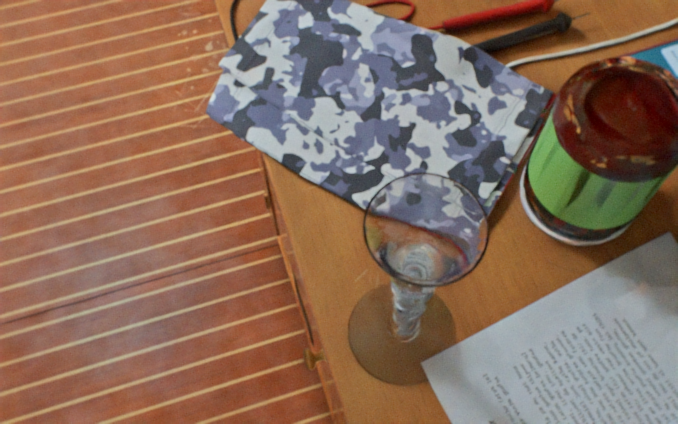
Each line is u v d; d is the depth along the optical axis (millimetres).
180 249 1504
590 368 491
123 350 1412
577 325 504
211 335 1426
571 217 495
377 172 548
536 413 478
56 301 1454
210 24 1757
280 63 585
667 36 613
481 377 488
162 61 1709
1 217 1532
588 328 503
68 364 1399
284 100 570
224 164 1591
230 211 1542
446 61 582
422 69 582
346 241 531
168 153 1602
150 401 1370
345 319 505
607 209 474
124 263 1490
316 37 596
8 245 1505
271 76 579
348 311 508
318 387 1383
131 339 1421
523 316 507
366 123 563
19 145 1608
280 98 571
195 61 1710
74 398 1372
